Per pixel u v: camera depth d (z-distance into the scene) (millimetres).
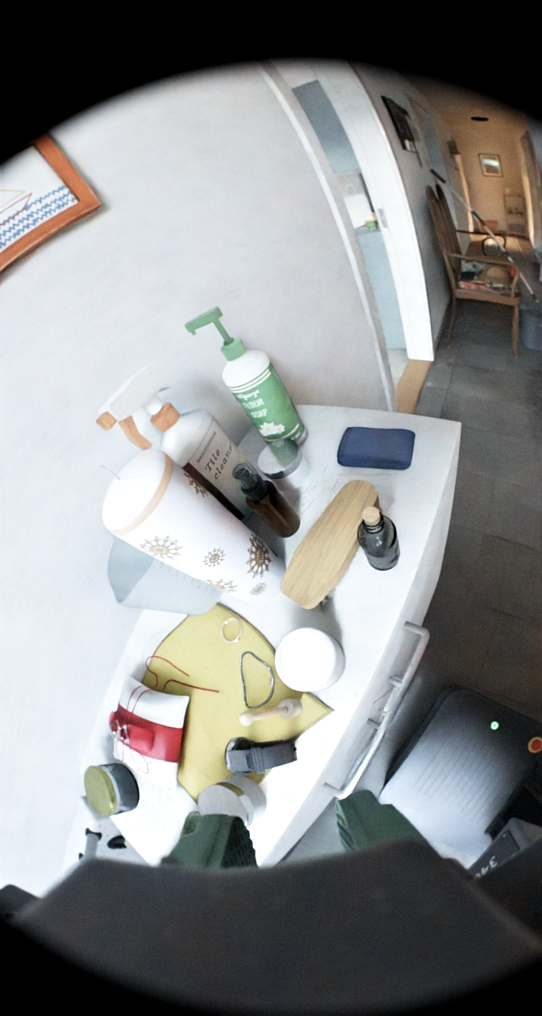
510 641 882
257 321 468
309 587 302
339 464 407
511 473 1134
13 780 232
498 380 1370
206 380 434
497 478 1153
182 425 294
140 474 183
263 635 342
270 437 427
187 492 208
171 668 368
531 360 1343
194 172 200
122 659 411
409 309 1343
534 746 525
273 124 190
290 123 205
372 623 305
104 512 190
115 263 222
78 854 275
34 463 253
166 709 301
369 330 839
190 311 353
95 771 274
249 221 336
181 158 165
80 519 330
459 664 925
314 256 506
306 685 255
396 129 411
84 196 116
